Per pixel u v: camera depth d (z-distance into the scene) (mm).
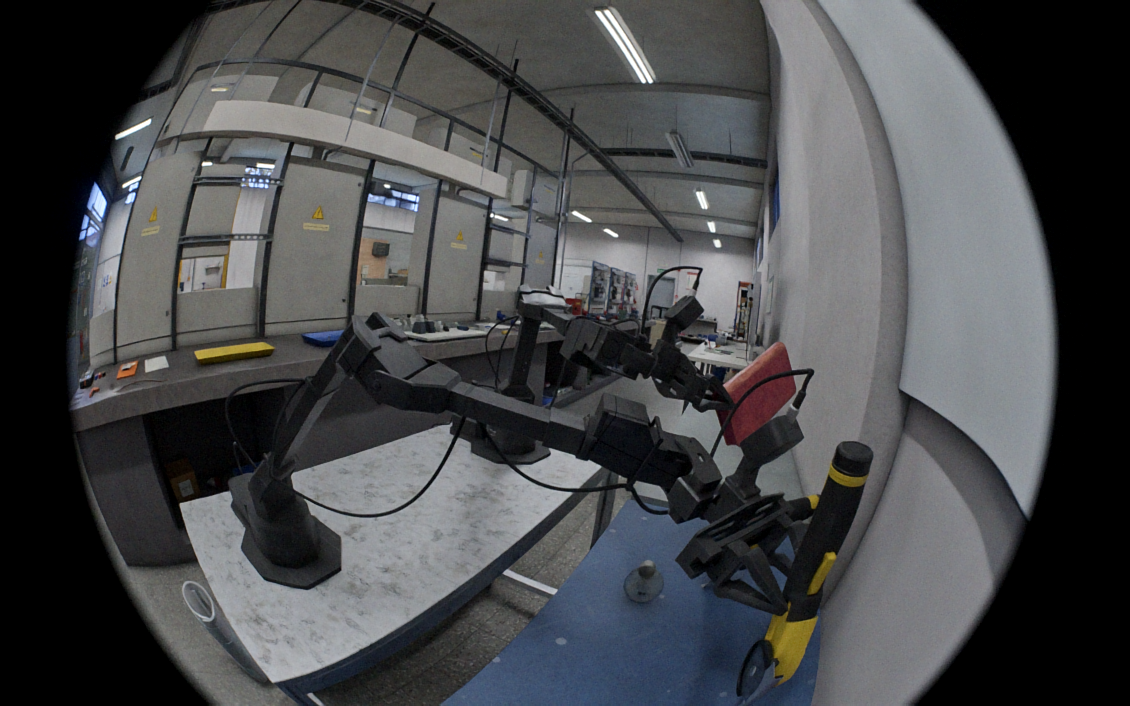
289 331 1984
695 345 12496
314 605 336
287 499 438
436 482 797
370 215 8831
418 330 2353
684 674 318
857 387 585
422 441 1002
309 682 187
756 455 289
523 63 3473
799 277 2132
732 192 7444
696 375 490
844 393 671
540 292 844
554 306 767
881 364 496
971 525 93
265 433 1609
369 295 2620
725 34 2190
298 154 5707
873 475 506
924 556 211
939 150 176
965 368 214
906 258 444
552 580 1552
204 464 1278
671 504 369
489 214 3651
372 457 849
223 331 1510
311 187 1882
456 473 856
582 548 1832
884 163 428
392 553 524
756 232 10354
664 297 13652
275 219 1696
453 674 887
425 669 874
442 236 3163
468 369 2705
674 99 3744
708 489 337
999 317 100
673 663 343
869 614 293
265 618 245
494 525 671
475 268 3661
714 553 258
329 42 2021
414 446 961
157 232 736
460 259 3439
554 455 1033
